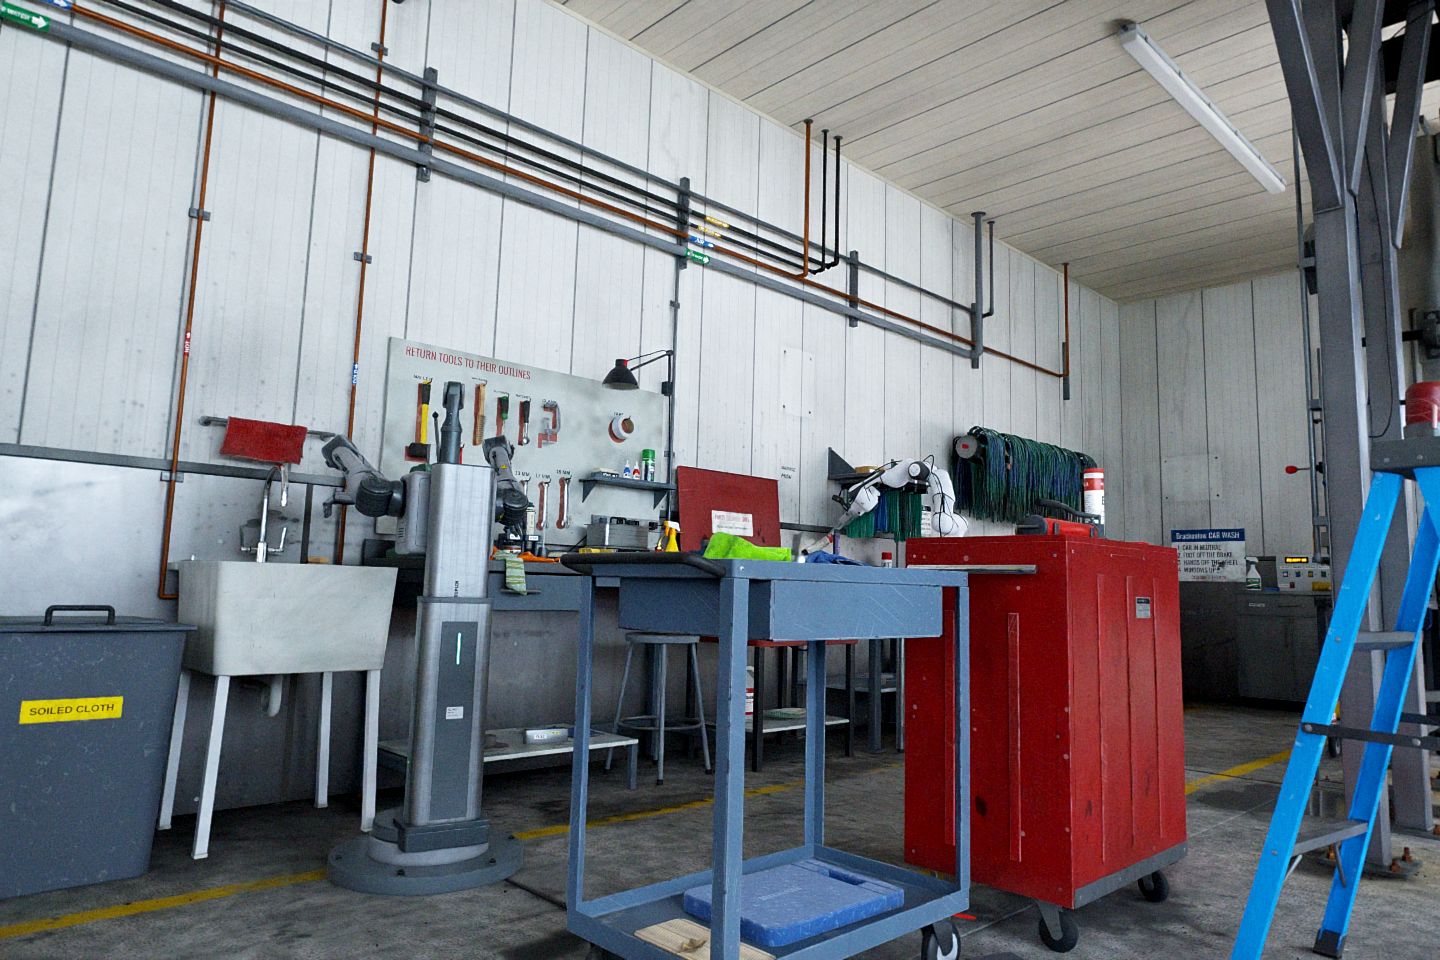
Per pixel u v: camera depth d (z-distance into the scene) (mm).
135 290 3173
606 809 3416
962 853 1997
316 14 3676
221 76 3414
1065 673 2154
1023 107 5343
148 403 3176
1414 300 7157
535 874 2629
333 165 3681
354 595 3025
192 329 3288
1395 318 3601
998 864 2223
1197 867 2874
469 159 4107
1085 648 2214
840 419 5793
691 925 1819
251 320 3427
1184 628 8116
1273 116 5362
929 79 5080
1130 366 8710
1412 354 7102
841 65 4969
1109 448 8485
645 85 4861
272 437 3360
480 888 2495
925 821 2379
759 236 5293
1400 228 3651
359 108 3772
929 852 2361
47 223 3012
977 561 2351
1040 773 2172
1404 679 2059
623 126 4737
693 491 4808
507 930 2199
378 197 3802
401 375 3782
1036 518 2311
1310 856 3032
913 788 2415
